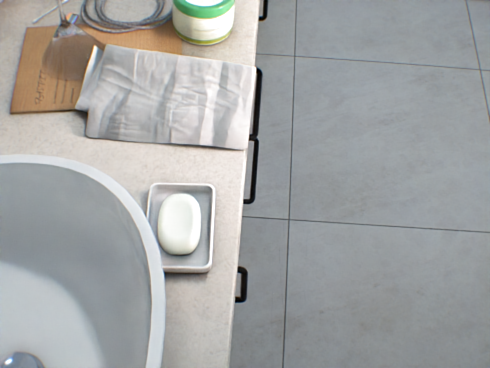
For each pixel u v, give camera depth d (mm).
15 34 950
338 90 1953
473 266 1630
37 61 913
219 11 884
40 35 942
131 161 822
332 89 1955
